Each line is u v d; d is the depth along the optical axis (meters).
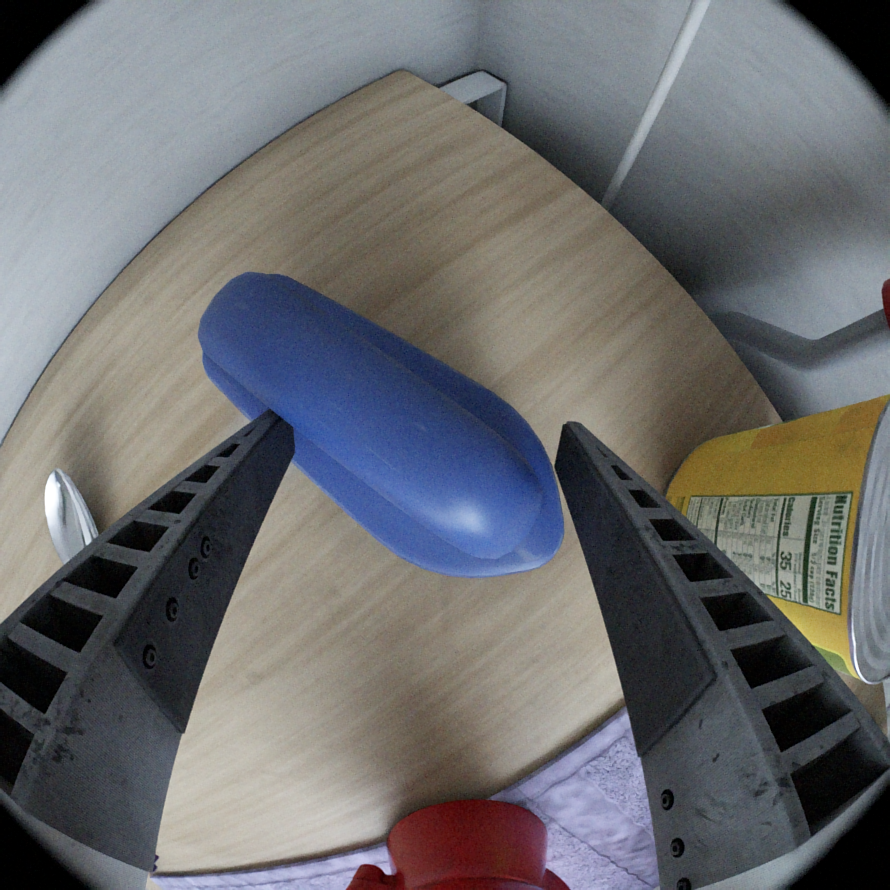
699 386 0.161
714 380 0.161
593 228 0.168
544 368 0.162
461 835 0.118
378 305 0.165
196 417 0.162
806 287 0.151
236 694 0.150
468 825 0.124
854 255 0.109
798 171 0.108
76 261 0.142
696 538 0.066
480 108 0.245
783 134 0.100
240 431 0.095
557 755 0.146
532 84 0.197
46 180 0.093
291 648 0.153
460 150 0.173
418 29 0.159
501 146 0.173
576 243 0.167
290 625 0.153
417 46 0.173
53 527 0.147
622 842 0.134
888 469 0.057
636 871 0.130
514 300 0.165
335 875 0.134
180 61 0.098
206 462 0.081
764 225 0.150
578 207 0.169
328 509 0.158
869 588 0.054
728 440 0.135
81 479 0.160
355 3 0.121
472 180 0.171
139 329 0.167
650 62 0.125
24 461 0.162
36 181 0.089
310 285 0.167
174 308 0.167
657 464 0.158
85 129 0.091
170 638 0.051
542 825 0.134
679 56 0.092
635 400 0.160
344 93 0.180
